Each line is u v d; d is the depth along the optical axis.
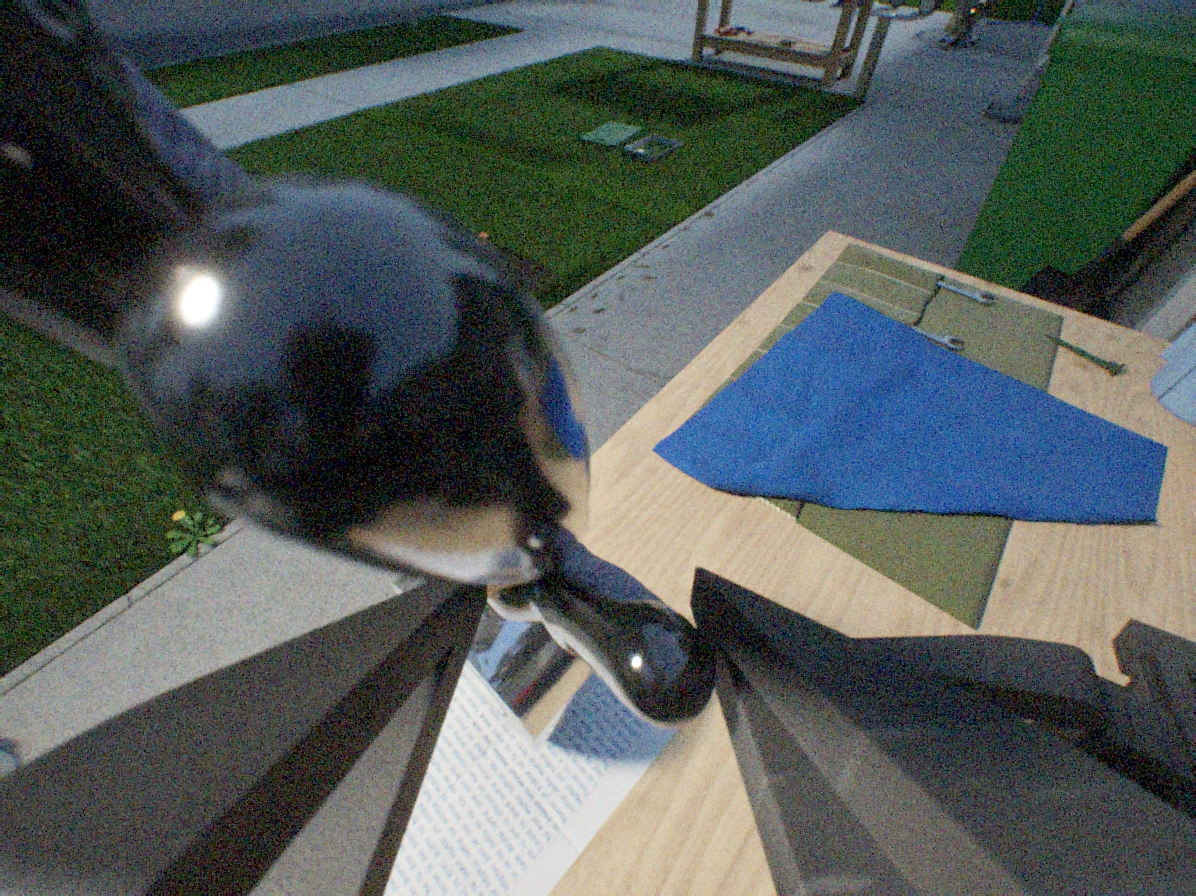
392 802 0.067
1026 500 0.458
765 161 3.259
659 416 0.542
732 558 0.431
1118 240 1.675
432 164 3.146
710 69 4.815
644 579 0.417
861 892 0.061
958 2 5.569
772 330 0.643
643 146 3.435
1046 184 1.945
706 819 0.311
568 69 4.758
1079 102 1.750
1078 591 0.414
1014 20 7.232
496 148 3.383
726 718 0.086
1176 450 0.520
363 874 0.060
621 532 0.447
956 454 0.507
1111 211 1.875
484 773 0.325
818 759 0.058
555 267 2.388
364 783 0.069
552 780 0.323
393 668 0.064
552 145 3.403
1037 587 0.416
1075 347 0.621
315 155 3.303
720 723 0.347
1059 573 0.425
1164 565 0.431
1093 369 0.606
